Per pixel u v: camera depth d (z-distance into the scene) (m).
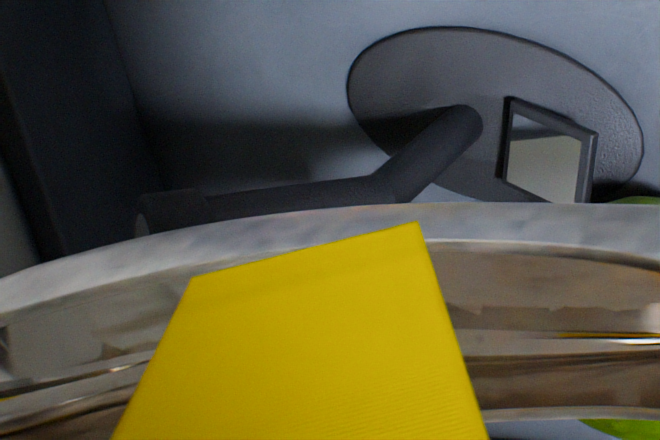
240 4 0.471
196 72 0.489
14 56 0.448
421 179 0.396
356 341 0.064
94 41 0.485
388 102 0.453
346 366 0.062
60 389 0.112
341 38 0.461
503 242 0.090
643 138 0.430
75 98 0.473
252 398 0.061
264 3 0.468
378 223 0.096
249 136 0.490
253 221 0.102
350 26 0.458
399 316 0.065
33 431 0.111
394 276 0.070
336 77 0.467
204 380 0.064
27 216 0.462
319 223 0.098
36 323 0.110
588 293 0.097
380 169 0.388
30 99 0.453
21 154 0.453
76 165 0.470
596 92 0.428
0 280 0.105
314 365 0.063
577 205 0.092
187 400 0.062
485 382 0.101
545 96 0.431
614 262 0.086
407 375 0.060
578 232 0.089
